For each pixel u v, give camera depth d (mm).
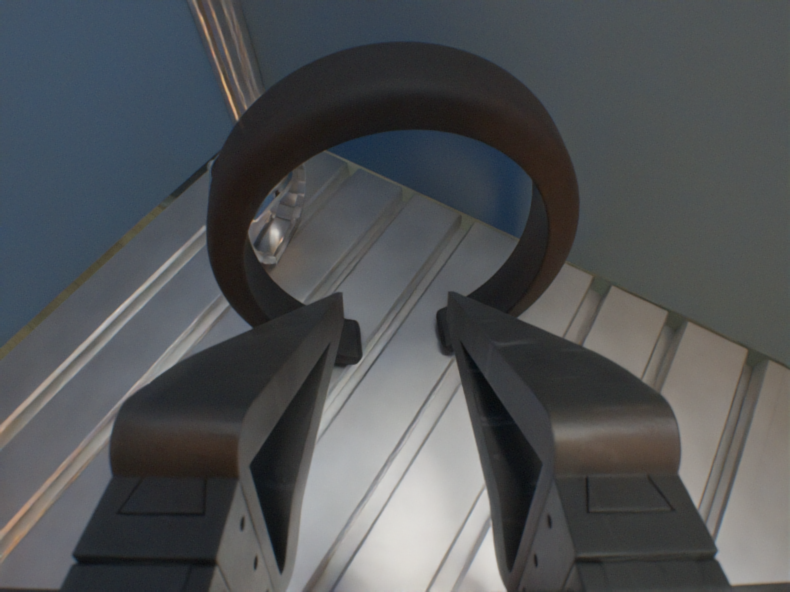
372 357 264
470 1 193
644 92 182
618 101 190
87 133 245
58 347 258
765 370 242
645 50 171
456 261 280
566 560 66
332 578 212
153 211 1379
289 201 293
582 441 71
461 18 201
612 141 205
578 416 72
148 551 63
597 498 69
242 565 73
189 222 299
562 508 68
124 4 230
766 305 223
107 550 63
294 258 283
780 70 152
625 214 230
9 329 257
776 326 228
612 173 217
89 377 249
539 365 89
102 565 62
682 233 220
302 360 103
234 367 88
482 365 109
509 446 110
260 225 296
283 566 99
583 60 186
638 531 65
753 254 207
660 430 72
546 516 75
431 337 256
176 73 273
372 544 207
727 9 148
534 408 78
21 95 211
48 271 262
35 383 248
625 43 173
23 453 230
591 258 265
